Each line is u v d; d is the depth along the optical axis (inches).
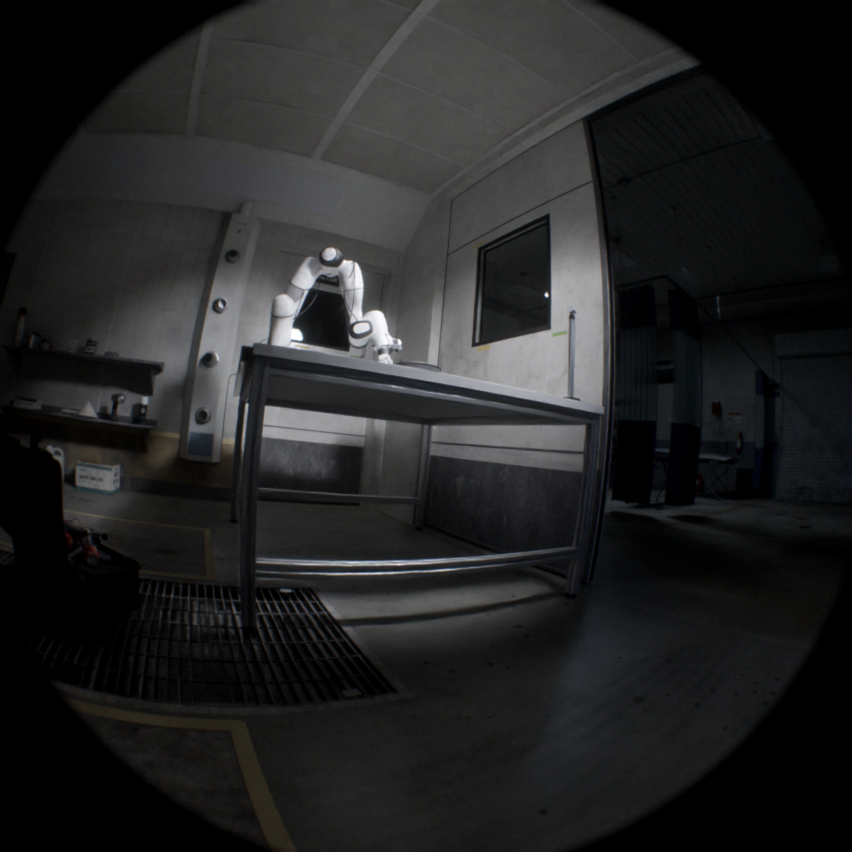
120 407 96.15
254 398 39.51
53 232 77.82
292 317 71.86
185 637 37.26
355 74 70.15
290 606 50.36
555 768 20.16
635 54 48.57
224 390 110.29
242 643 35.74
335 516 116.72
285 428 128.72
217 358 106.17
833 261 127.20
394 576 46.09
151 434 101.20
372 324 73.34
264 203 112.87
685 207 173.04
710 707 23.22
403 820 15.13
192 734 18.95
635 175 161.37
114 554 36.91
